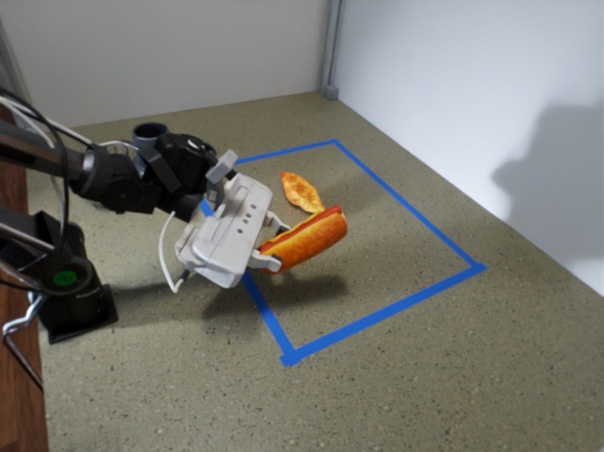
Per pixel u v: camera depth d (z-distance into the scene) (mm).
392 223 813
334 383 536
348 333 599
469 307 661
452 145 921
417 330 616
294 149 1001
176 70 1026
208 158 478
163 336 565
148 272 652
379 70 1067
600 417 532
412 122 1013
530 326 642
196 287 638
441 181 955
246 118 1107
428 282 696
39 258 439
